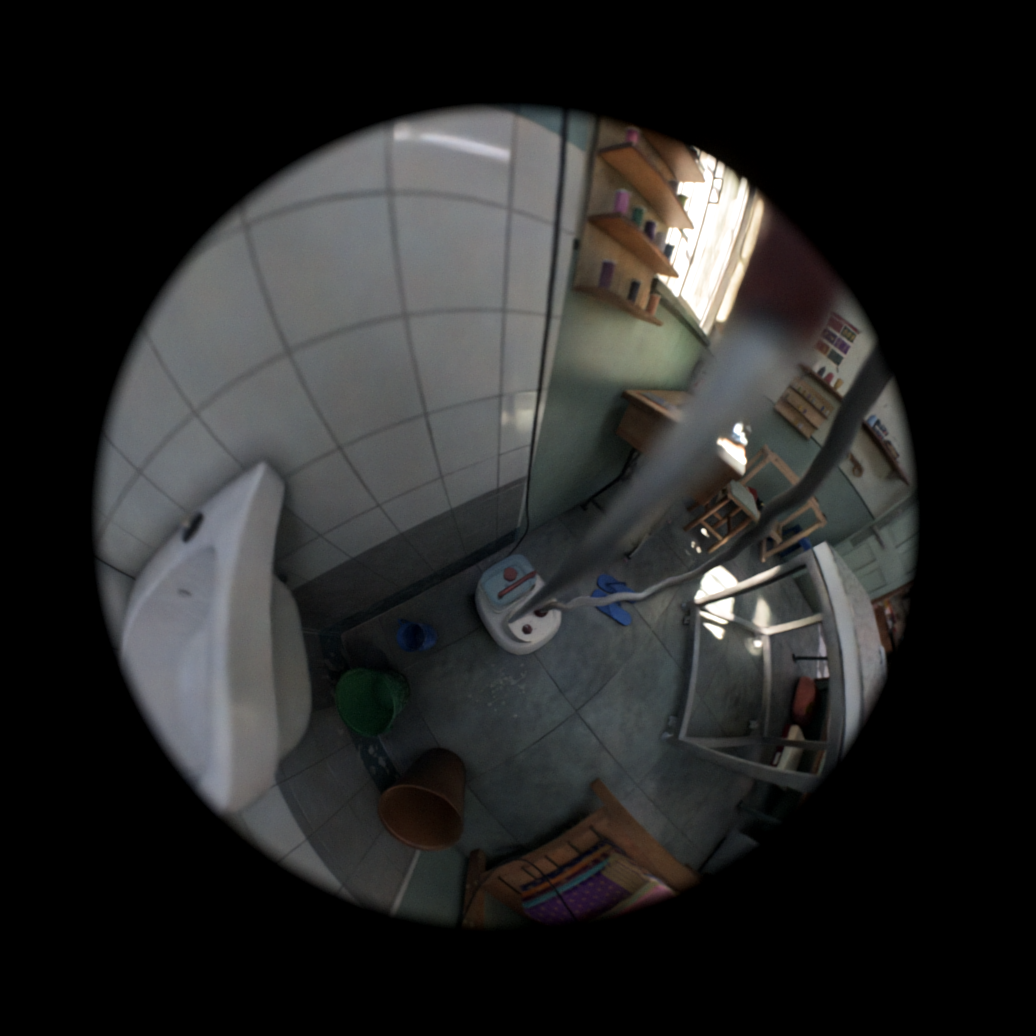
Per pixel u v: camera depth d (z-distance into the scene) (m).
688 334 0.436
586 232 0.120
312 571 0.345
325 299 0.091
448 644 0.717
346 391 0.183
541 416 0.433
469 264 0.134
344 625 0.621
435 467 0.378
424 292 0.142
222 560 0.073
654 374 0.548
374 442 0.262
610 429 0.692
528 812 0.299
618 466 1.125
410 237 0.081
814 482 0.061
